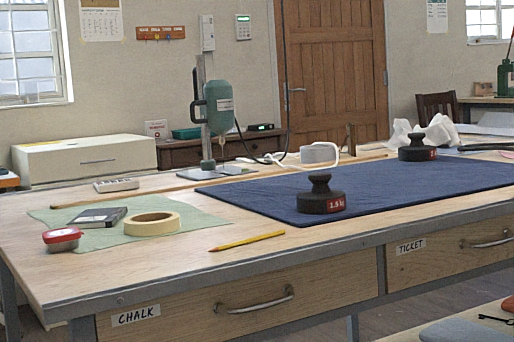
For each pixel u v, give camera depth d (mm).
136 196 1602
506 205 1270
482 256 1338
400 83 4771
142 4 3765
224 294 1046
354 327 2263
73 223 1284
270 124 4015
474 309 2535
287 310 1108
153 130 3729
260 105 4202
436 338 2199
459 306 3108
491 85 5139
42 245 1180
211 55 4005
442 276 1285
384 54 4681
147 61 3805
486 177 1515
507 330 2322
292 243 1084
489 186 1409
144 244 1140
